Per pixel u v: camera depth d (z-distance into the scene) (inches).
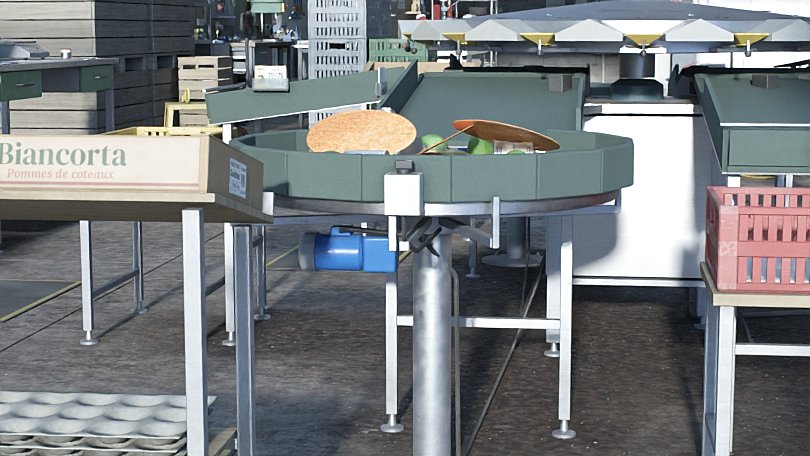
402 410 164.43
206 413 97.93
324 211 120.42
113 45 419.39
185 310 96.40
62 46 405.64
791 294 119.81
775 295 119.51
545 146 133.80
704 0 440.59
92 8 403.07
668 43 169.91
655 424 158.39
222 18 775.12
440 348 134.74
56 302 229.55
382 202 118.09
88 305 198.70
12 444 103.71
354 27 394.25
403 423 159.00
